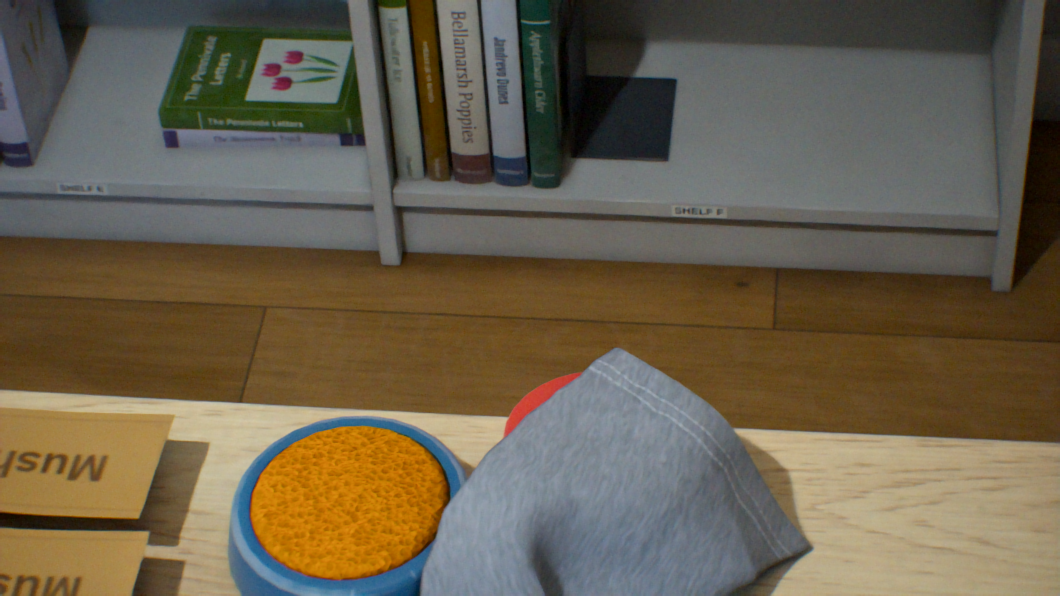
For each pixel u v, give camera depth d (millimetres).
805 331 2113
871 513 785
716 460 760
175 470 817
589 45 2285
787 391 2061
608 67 2258
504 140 2102
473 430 823
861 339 2102
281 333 2148
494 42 2024
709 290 2158
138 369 2125
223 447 823
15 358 2144
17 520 803
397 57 2053
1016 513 781
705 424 765
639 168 2149
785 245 2154
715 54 2264
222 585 778
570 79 2099
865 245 2142
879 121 2179
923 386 2056
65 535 773
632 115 2199
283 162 2183
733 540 753
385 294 2178
